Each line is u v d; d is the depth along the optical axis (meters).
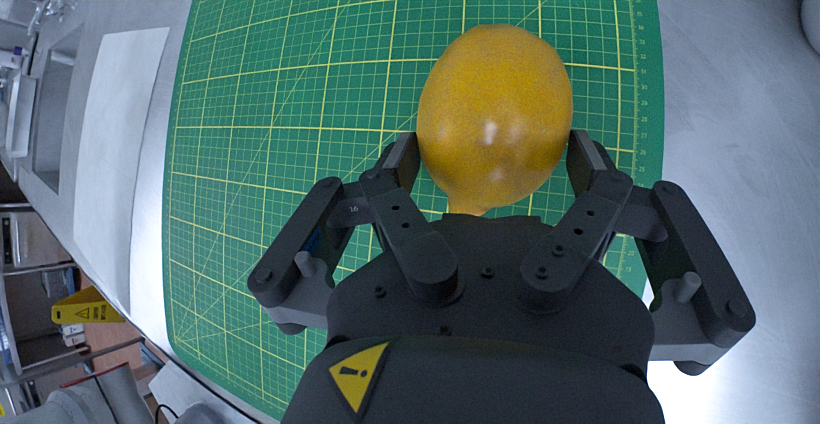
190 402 0.456
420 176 0.197
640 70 0.147
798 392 0.094
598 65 0.157
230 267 0.260
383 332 0.066
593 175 0.102
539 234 0.081
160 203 0.311
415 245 0.076
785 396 0.099
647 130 0.147
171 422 0.495
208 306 0.274
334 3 0.222
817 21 0.081
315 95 0.226
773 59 0.112
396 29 0.203
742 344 0.119
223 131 0.264
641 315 0.054
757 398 0.108
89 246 0.415
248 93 0.252
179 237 0.291
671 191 0.079
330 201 0.113
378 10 0.208
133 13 0.368
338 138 0.218
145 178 0.326
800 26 0.100
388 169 0.127
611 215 0.073
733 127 0.127
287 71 0.237
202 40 0.283
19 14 0.625
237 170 0.256
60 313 1.571
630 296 0.059
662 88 0.142
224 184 0.262
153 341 0.331
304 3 0.233
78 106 0.453
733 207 0.127
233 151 0.258
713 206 0.133
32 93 0.675
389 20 0.205
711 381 0.125
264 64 0.246
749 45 0.119
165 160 0.302
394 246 0.079
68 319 1.635
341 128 0.218
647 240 0.090
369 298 0.075
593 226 0.071
